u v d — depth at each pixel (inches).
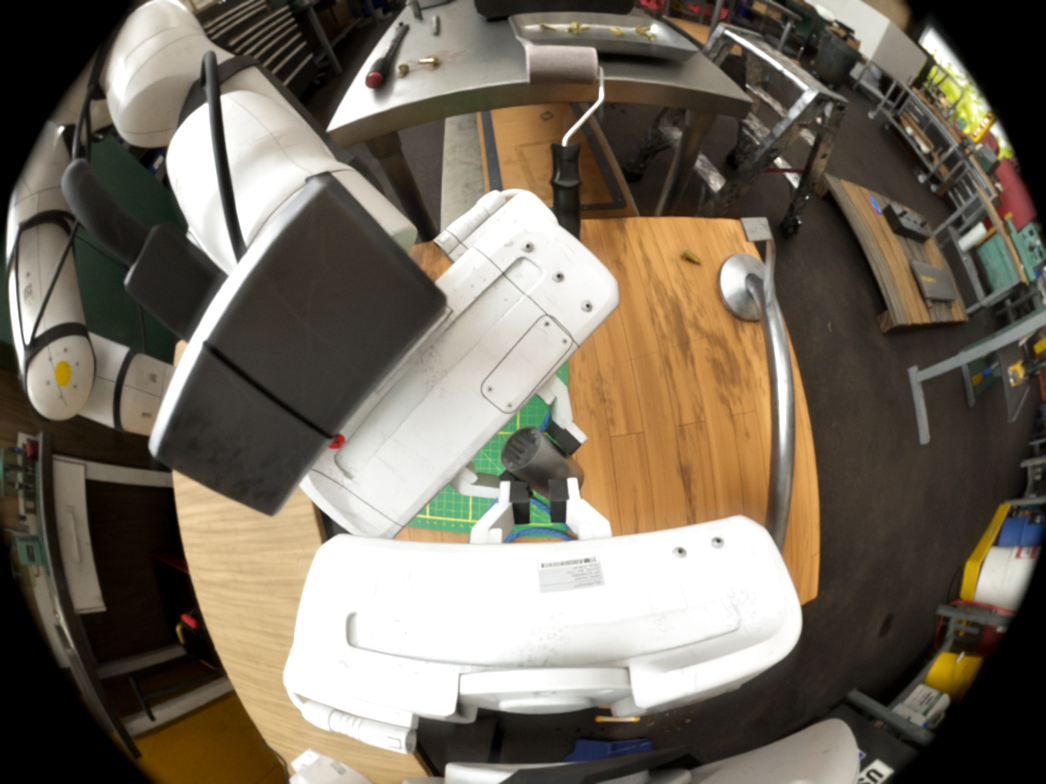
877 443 33.98
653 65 11.93
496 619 3.85
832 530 32.15
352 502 6.21
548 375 6.79
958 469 27.87
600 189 34.24
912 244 36.48
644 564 4.41
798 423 13.93
